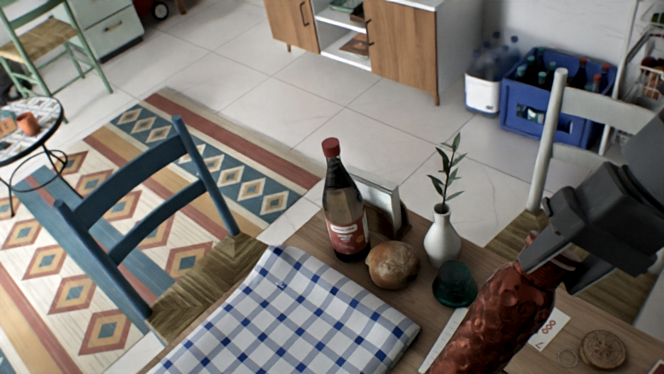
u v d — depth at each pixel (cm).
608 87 204.9
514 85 218.7
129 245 133.7
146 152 130.3
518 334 51.3
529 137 231.4
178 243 221.7
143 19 400.9
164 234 227.0
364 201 106.0
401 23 234.0
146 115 299.3
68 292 212.5
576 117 208.1
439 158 231.7
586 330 86.3
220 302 103.8
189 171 255.5
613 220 43.2
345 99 277.1
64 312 205.3
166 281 207.8
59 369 186.3
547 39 232.7
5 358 193.7
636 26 200.0
